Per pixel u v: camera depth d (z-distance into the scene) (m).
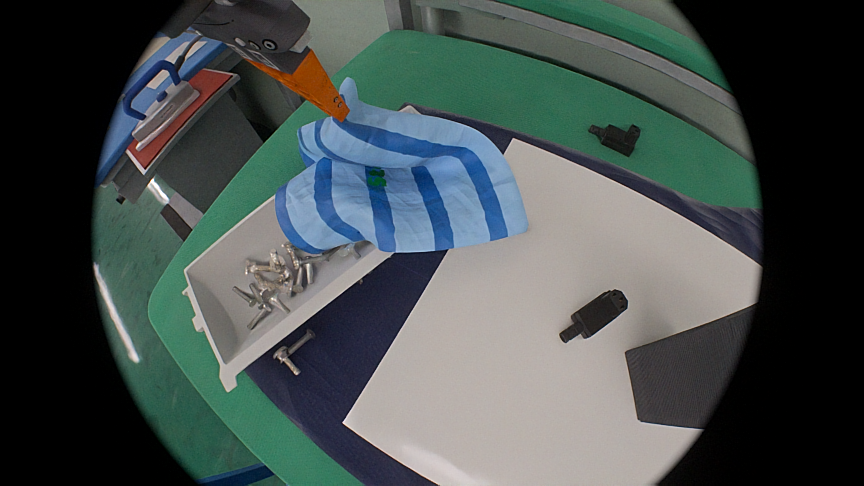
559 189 0.352
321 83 0.176
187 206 1.517
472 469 0.231
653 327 0.266
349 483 0.233
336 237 0.300
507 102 0.431
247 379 0.286
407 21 0.560
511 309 0.295
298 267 0.326
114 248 1.560
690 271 0.285
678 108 0.440
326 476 0.237
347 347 0.294
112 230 1.646
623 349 0.262
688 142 0.372
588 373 0.257
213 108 1.086
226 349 0.264
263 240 0.325
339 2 0.655
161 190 1.729
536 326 0.285
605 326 0.275
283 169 0.415
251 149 1.378
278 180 0.406
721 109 0.375
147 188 1.773
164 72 0.712
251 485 0.908
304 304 0.265
